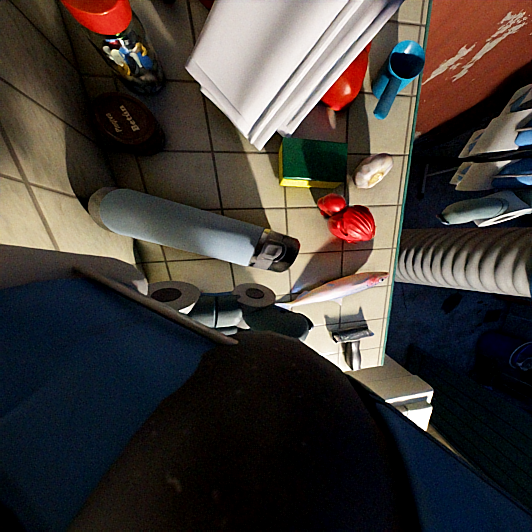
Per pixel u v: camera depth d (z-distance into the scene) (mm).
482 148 127
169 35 196
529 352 1526
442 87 612
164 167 231
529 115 108
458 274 610
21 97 137
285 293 310
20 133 133
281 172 232
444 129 850
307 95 188
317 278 311
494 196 137
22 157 132
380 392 421
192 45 201
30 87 144
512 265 492
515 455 992
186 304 63
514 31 455
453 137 923
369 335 336
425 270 708
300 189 263
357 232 237
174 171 234
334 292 291
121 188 182
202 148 231
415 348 1537
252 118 192
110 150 218
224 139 232
